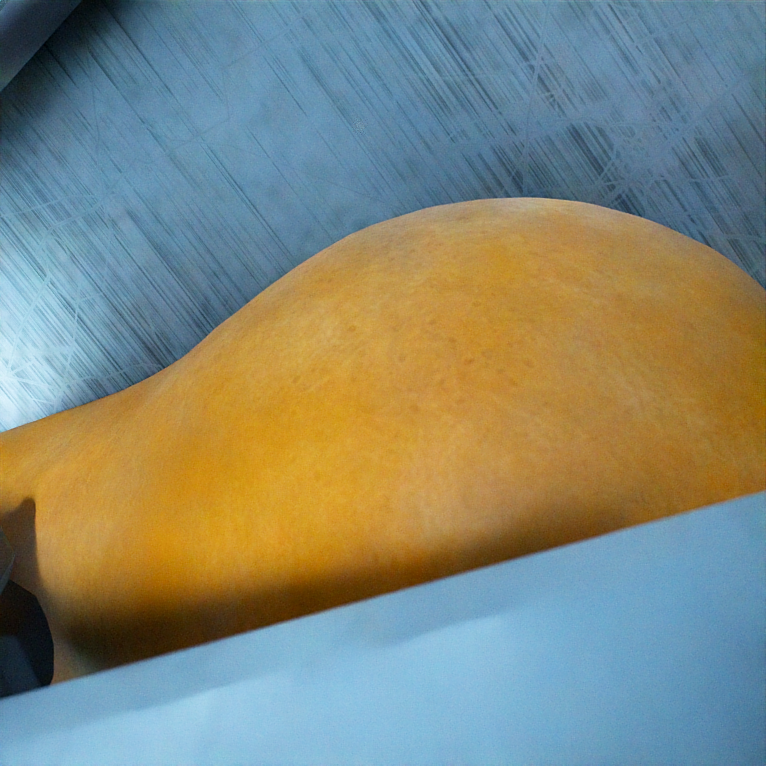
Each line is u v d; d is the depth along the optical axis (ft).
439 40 0.403
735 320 0.286
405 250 0.296
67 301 0.497
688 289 0.285
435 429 0.257
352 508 0.257
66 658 0.364
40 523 0.377
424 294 0.279
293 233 0.452
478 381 0.260
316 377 0.276
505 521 0.249
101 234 0.478
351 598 0.256
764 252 0.402
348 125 0.426
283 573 0.264
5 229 0.491
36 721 0.165
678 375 0.266
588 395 0.259
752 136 0.386
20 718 0.168
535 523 0.249
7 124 0.468
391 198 0.433
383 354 0.270
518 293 0.274
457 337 0.267
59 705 0.168
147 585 0.303
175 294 0.479
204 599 0.281
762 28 0.372
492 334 0.266
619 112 0.396
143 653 0.309
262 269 0.462
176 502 0.296
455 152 0.419
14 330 0.512
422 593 0.166
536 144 0.409
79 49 0.445
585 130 0.402
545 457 0.252
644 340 0.268
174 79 0.439
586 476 0.252
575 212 0.307
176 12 0.427
